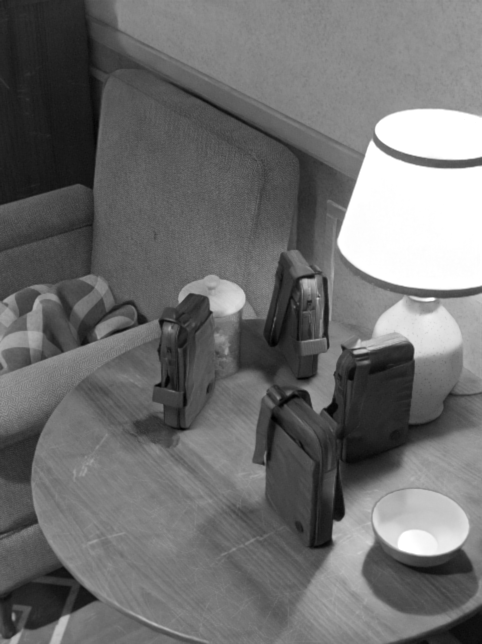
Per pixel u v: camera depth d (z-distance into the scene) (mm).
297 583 1485
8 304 2370
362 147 2125
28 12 2731
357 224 1597
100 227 2674
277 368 1914
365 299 2271
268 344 1929
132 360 1931
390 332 1710
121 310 2478
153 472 1677
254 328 2022
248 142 2218
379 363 1627
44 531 1570
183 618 1431
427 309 1690
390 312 1734
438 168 1490
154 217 2473
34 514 2153
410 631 1416
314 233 2346
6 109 2815
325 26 2102
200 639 1403
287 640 1402
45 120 2897
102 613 2400
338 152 2165
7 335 2198
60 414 1798
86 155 3023
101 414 1799
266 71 2305
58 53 2832
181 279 2420
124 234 2589
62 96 2895
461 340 1727
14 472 2072
